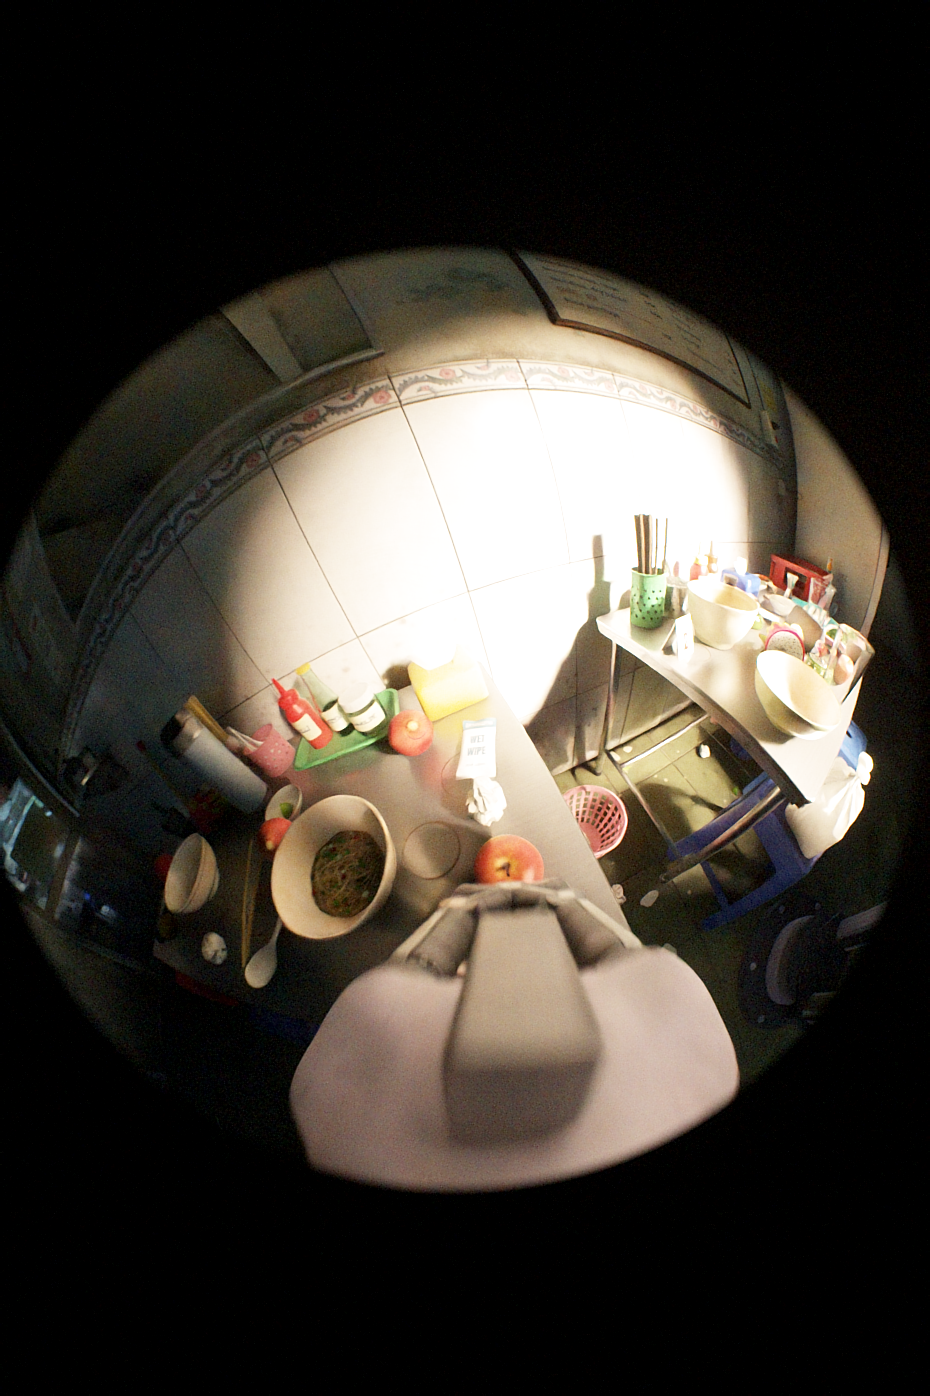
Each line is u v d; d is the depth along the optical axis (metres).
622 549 0.462
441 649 0.437
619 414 0.233
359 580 0.428
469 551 0.434
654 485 0.347
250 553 0.332
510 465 0.329
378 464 0.297
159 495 0.166
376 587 0.444
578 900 0.078
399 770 0.393
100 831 0.600
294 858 0.272
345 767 0.437
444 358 0.161
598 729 0.873
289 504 0.302
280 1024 0.227
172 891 0.249
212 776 0.327
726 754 0.720
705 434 0.202
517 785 0.312
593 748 0.946
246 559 0.336
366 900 0.230
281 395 0.148
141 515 0.164
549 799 0.284
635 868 0.633
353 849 0.274
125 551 0.188
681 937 0.406
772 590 0.372
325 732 0.491
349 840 0.286
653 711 0.897
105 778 0.395
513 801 0.298
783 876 0.178
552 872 0.223
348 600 0.447
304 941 0.221
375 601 0.462
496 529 0.412
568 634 0.595
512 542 0.433
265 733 0.506
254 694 0.517
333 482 0.299
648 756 0.891
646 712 0.887
